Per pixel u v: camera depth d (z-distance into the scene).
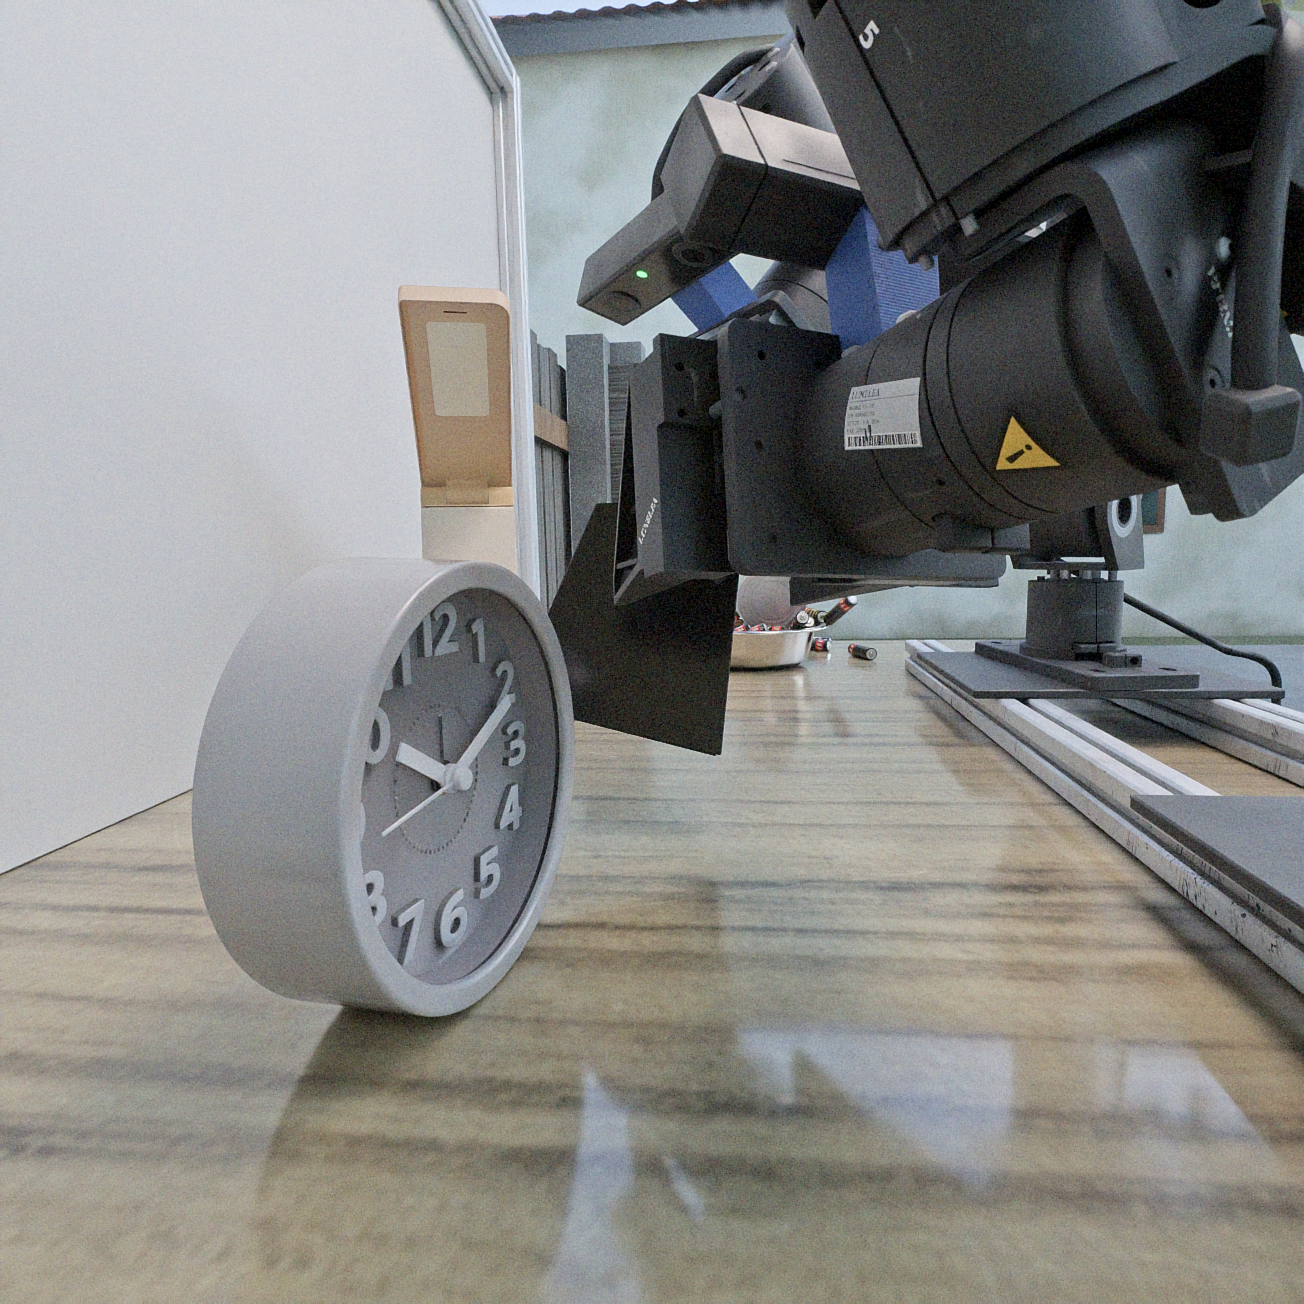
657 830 0.396
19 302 0.367
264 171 0.553
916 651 0.806
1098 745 0.428
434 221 0.852
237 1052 0.227
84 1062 0.224
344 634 0.205
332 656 0.201
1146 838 0.341
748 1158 0.185
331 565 0.237
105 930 0.302
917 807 0.422
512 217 1.062
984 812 0.413
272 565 0.560
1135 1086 0.206
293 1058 0.224
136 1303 0.152
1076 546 0.578
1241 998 0.244
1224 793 0.435
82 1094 0.211
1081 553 0.583
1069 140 0.154
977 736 0.570
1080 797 0.406
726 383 0.236
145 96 0.444
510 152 1.052
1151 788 0.346
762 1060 0.219
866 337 0.242
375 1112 0.202
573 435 2.448
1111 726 0.591
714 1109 0.201
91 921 0.310
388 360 0.742
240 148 0.527
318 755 0.191
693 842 0.379
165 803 0.453
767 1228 0.166
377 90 0.722
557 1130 0.195
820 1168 0.181
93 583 0.407
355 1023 0.240
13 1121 0.201
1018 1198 0.172
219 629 0.504
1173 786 0.353
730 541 0.236
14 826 0.363
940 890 0.323
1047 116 0.151
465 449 0.583
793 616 0.909
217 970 0.272
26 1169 0.186
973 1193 0.174
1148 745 0.537
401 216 0.771
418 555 0.807
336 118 0.650
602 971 0.267
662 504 0.246
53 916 0.315
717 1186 0.177
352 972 0.201
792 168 0.227
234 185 0.521
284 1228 0.168
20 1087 0.214
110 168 0.419
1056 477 0.181
